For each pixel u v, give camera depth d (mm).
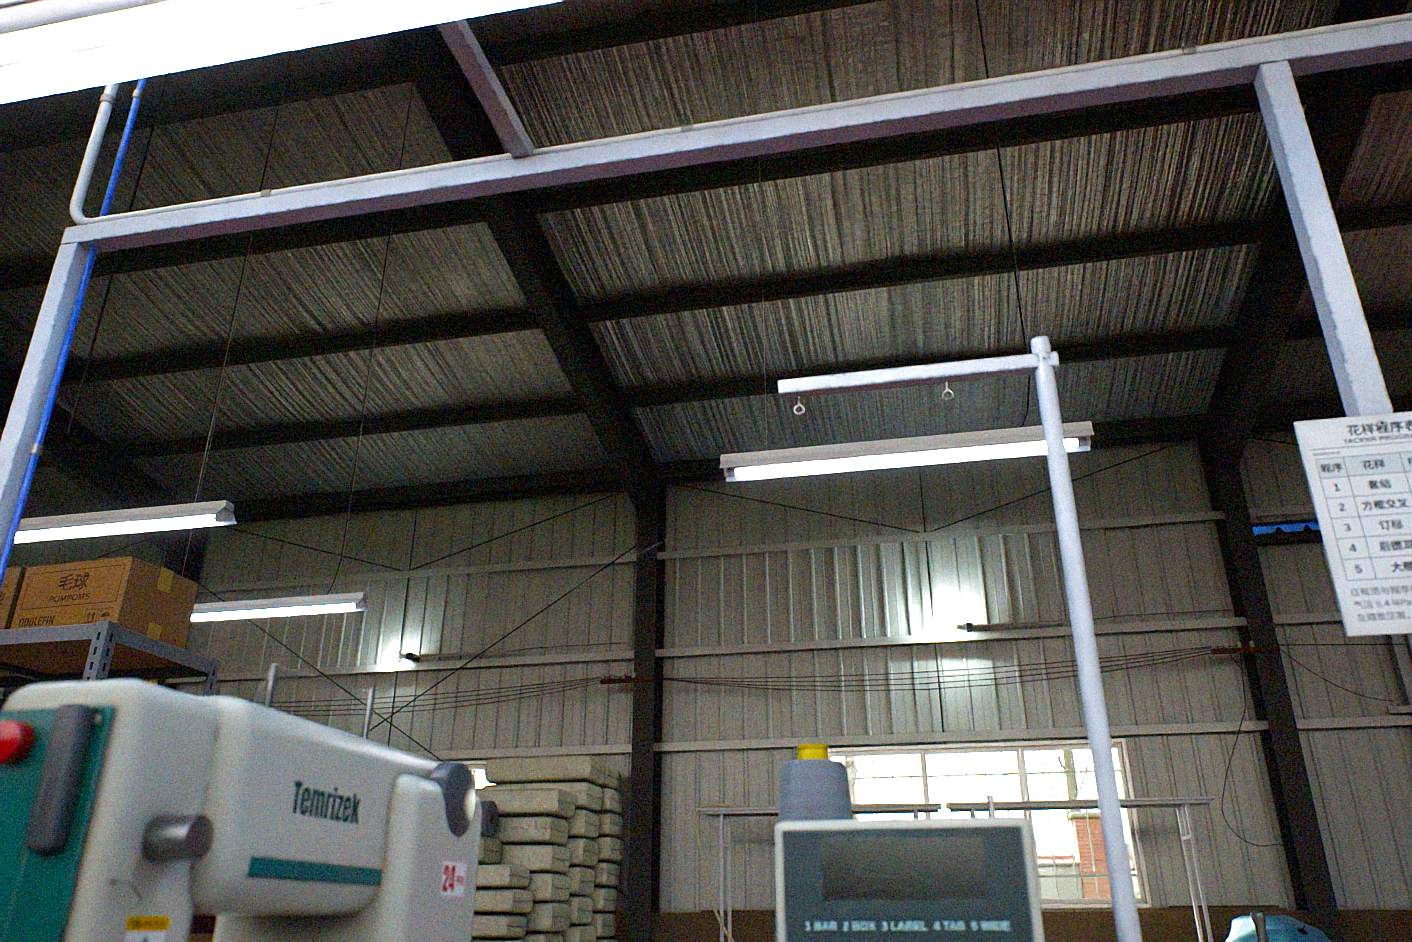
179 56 1123
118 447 10632
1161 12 6155
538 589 10585
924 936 778
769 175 7158
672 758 9596
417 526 11189
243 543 11585
